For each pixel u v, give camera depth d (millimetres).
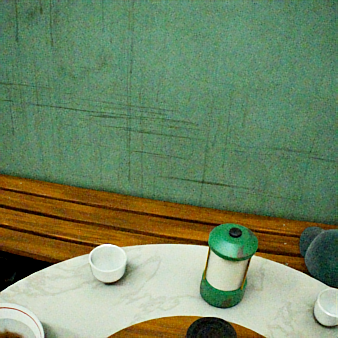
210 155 1302
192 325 534
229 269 637
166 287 726
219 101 1197
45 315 650
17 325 595
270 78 1128
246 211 1397
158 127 1281
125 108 1265
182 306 690
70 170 1436
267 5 1017
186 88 1193
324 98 1127
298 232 1317
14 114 1349
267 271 768
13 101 1321
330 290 664
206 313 679
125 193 1447
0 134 1407
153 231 1291
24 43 1198
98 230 1279
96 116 1298
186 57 1141
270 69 1114
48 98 1292
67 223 1296
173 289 722
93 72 1216
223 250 621
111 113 1283
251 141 1249
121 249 728
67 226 1284
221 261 634
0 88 1302
